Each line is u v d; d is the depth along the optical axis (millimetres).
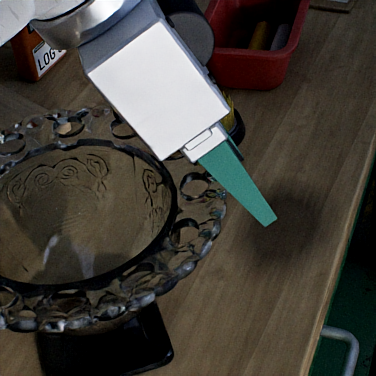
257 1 797
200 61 409
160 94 381
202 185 664
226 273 593
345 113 714
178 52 372
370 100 724
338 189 645
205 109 390
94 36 387
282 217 629
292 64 776
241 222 629
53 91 782
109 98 377
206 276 593
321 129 701
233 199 649
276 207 637
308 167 668
